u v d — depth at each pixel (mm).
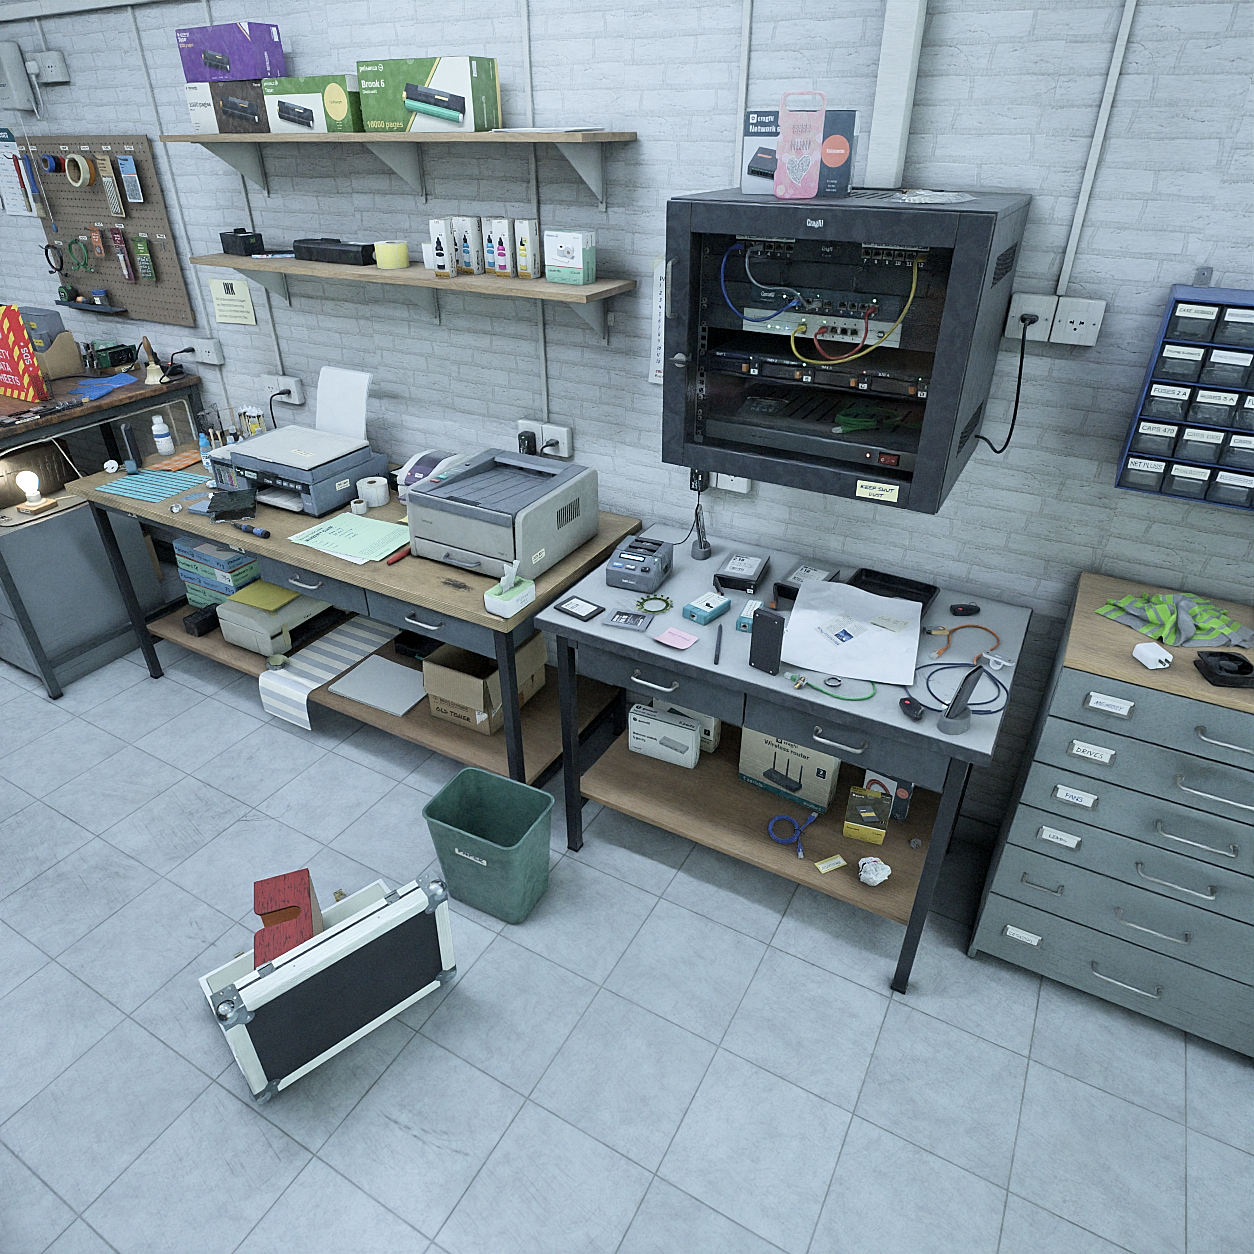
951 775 1582
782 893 2169
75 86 2719
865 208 1331
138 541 3082
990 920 1897
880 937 2049
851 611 1862
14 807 2445
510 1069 1765
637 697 2714
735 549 2198
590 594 1991
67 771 2583
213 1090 1725
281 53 2179
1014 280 1654
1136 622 1636
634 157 1918
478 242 2096
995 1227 1503
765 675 1698
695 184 1878
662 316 2061
